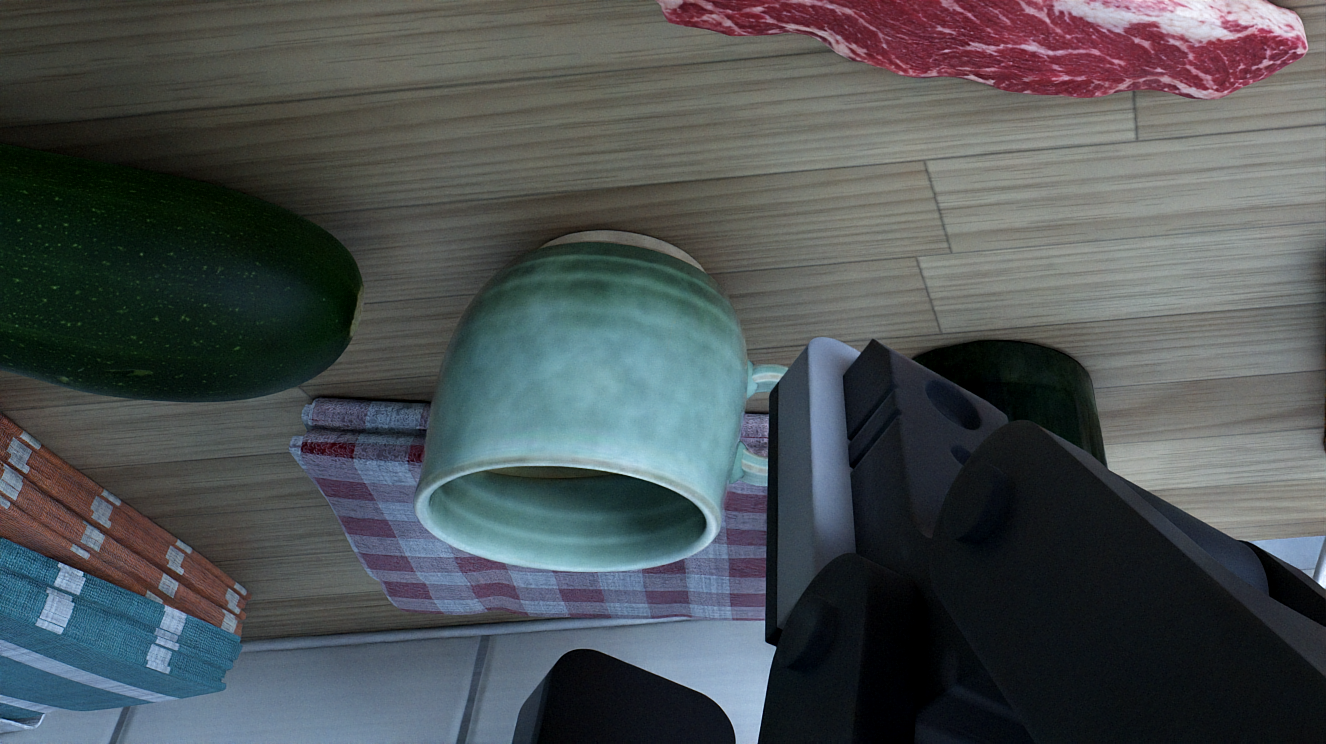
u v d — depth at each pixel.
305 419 0.388
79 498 0.426
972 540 0.079
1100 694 0.063
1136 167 0.318
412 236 0.329
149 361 0.278
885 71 0.287
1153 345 0.388
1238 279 0.360
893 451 0.108
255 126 0.293
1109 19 0.263
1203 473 0.461
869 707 0.081
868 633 0.085
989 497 0.078
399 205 0.318
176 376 0.282
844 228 0.334
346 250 0.310
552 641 0.547
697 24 0.258
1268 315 0.376
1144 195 0.327
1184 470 0.458
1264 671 0.055
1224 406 0.421
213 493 0.442
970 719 0.085
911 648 0.087
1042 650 0.068
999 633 0.072
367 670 0.546
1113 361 0.394
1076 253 0.347
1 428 0.394
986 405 0.125
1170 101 0.299
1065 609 0.069
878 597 0.088
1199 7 0.266
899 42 0.264
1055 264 0.351
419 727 0.530
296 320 0.291
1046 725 0.065
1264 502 0.484
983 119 0.301
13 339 0.269
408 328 0.363
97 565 0.434
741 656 0.535
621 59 0.280
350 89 0.285
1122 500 0.070
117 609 0.435
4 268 0.265
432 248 0.333
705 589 0.471
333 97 0.286
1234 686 0.056
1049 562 0.072
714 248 0.338
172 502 0.446
